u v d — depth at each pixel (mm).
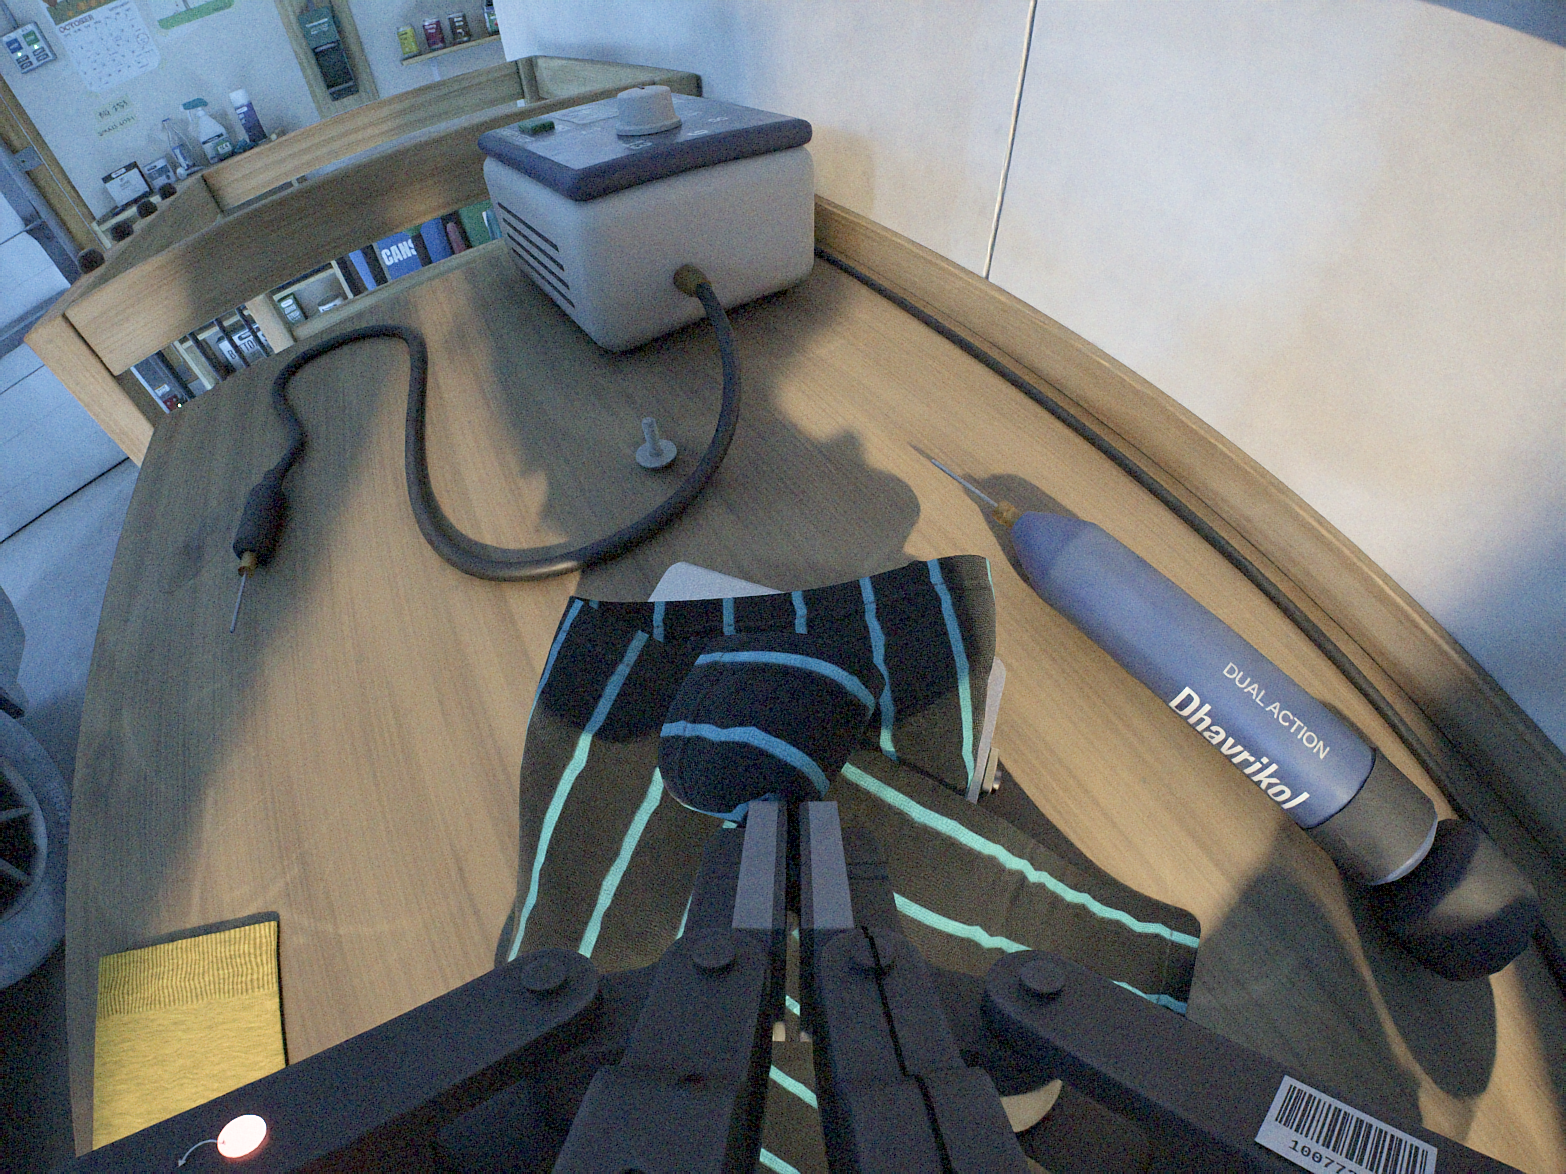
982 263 292
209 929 135
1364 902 133
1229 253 179
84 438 1616
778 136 250
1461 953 97
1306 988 122
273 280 342
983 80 224
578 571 219
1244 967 129
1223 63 140
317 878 150
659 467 249
